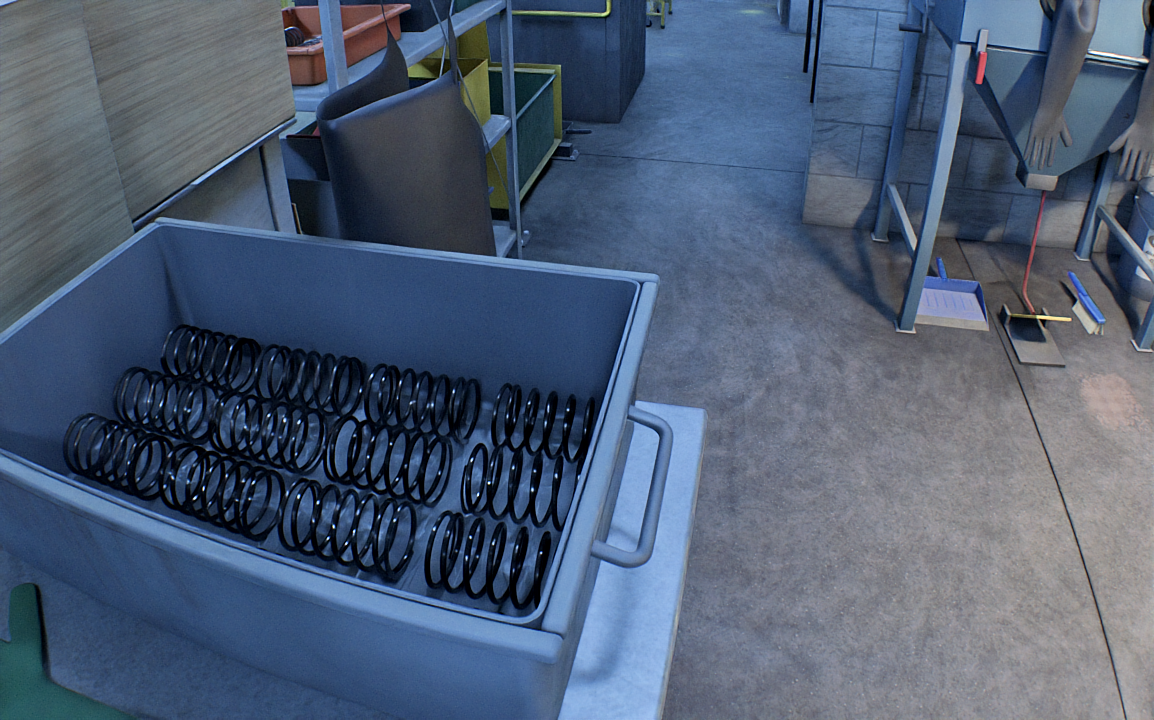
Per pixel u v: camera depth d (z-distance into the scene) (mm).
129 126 750
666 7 6465
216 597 368
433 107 628
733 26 5751
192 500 531
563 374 610
